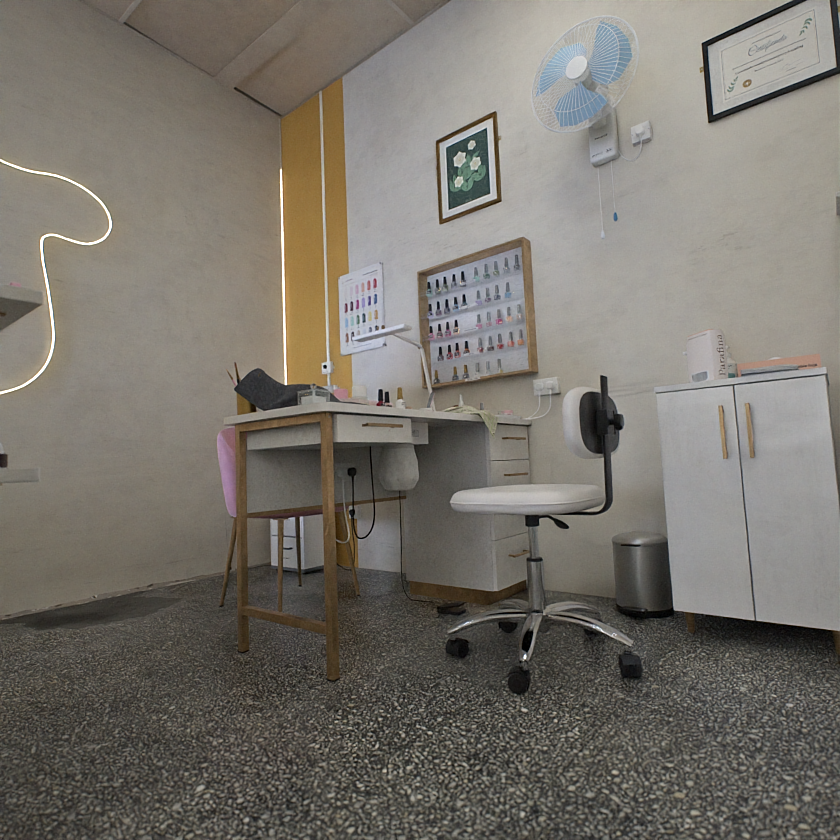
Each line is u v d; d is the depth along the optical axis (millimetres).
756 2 1946
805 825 816
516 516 2284
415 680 1427
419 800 916
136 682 1498
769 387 1570
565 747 1064
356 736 1143
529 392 2448
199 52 3108
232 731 1189
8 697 1434
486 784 953
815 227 1810
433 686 1383
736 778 940
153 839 847
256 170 3513
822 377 1494
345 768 1023
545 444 2388
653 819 843
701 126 2043
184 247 3067
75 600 2488
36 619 2233
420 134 2917
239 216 3378
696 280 2032
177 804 935
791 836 794
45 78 2580
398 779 980
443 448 2300
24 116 2496
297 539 2618
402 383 2926
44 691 1464
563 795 913
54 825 893
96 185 2720
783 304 1858
